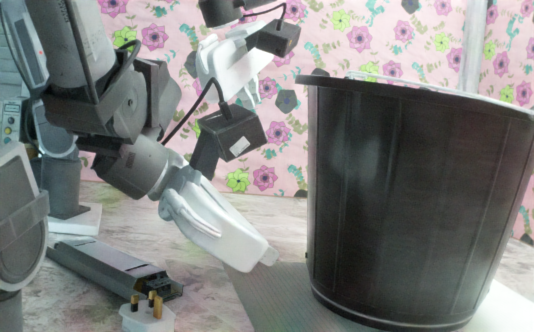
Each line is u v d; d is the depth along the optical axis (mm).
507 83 1130
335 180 564
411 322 548
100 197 989
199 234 439
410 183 507
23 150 290
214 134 486
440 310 541
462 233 514
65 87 383
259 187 1196
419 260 524
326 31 1165
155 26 1076
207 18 769
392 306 544
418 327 550
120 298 562
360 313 568
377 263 540
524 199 1049
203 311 563
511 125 486
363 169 532
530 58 1052
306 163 1211
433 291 533
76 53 365
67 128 425
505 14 1138
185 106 1123
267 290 647
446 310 543
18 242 293
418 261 524
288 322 561
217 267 707
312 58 1169
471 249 522
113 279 572
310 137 618
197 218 425
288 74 1163
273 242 856
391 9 1192
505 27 1139
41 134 740
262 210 1065
